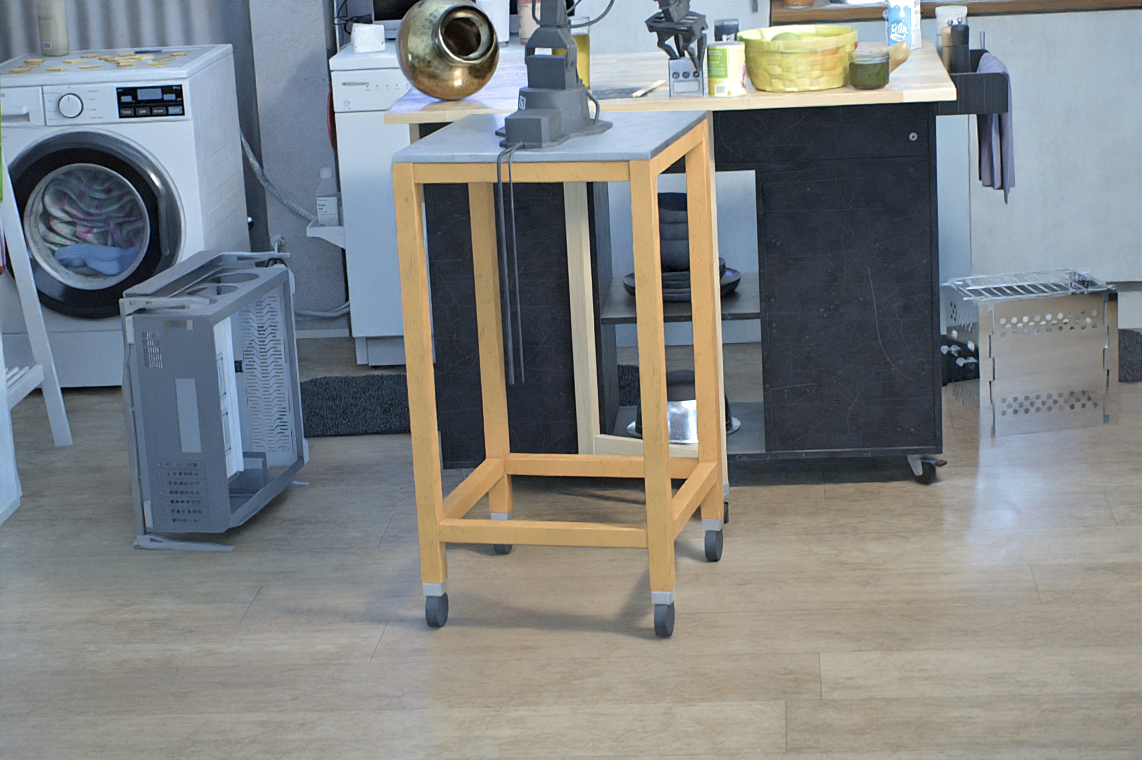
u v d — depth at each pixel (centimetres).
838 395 543.5
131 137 652.6
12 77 651.4
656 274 447.5
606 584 495.9
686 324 684.5
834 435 545.8
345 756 418.1
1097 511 523.9
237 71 725.2
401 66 511.2
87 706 446.9
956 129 661.4
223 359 533.3
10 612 499.2
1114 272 667.4
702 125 483.5
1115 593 474.7
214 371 521.2
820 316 539.6
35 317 612.0
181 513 531.1
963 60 540.5
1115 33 652.1
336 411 633.9
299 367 685.9
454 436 551.7
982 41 651.6
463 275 542.7
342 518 548.3
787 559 504.7
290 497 566.0
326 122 704.6
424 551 472.3
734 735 417.7
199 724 435.6
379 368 679.7
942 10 552.3
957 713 421.7
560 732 423.1
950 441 580.7
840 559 502.9
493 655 460.7
